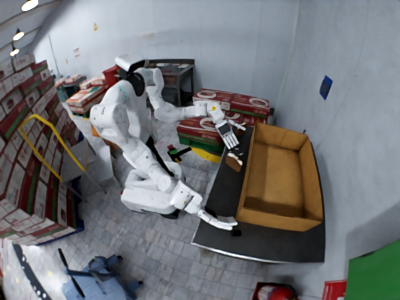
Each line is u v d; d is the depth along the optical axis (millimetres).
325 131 819
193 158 1997
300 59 1440
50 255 752
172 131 2402
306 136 820
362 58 366
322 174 760
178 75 2105
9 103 408
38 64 845
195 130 1895
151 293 820
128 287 758
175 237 1263
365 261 131
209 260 1104
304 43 1255
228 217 594
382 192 243
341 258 317
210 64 2473
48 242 862
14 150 473
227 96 2262
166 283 916
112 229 1243
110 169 1528
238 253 513
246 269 1020
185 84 2937
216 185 764
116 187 1629
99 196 1510
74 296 456
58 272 645
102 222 1279
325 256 427
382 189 247
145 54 2642
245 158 896
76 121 2776
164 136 2314
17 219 365
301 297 382
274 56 1986
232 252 518
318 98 968
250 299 787
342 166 564
